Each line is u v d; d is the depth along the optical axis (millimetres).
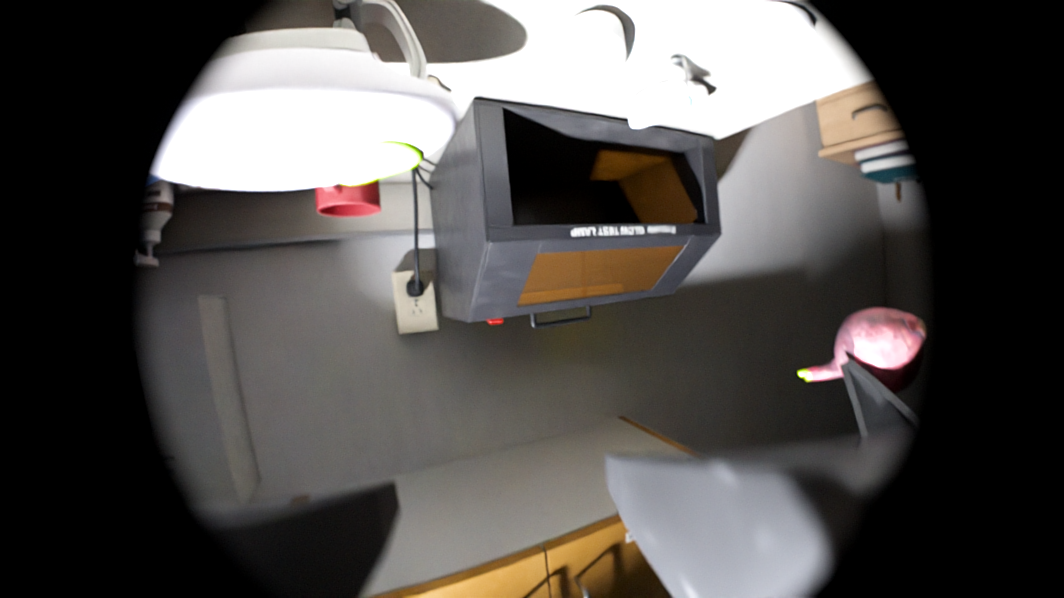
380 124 195
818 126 1261
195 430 461
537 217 738
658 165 652
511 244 401
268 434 599
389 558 455
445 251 572
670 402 965
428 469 709
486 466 706
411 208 674
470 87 360
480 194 382
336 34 188
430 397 715
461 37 277
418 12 240
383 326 677
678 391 975
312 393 629
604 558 495
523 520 528
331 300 640
